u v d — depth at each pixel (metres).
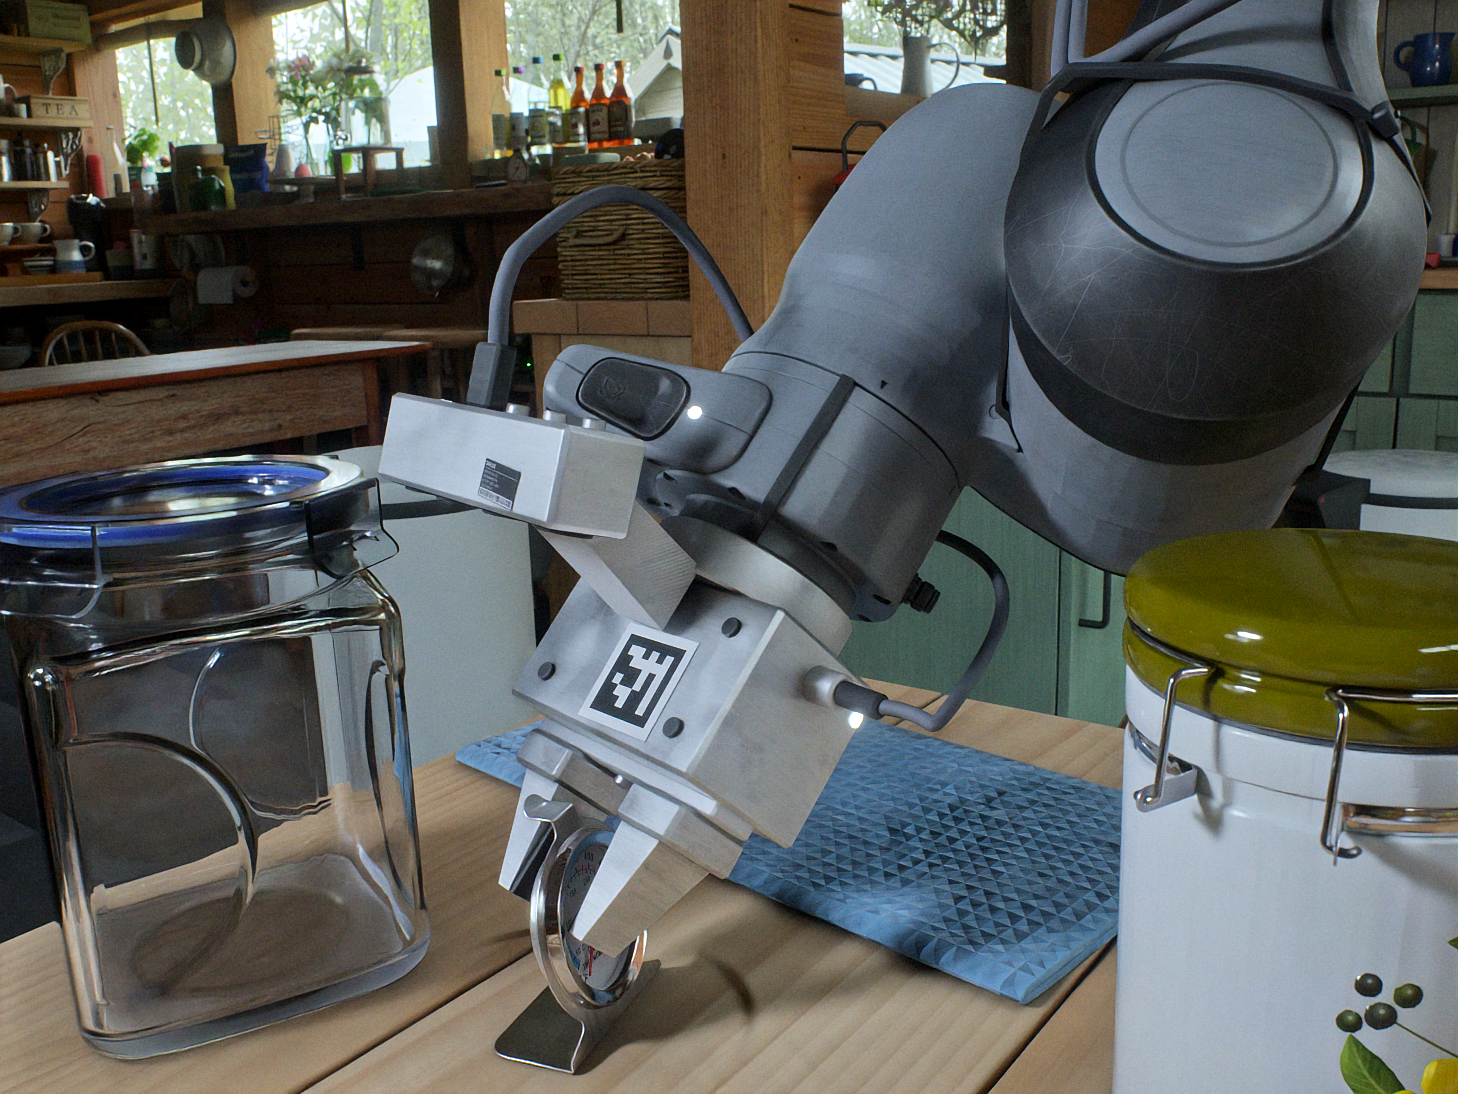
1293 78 0.307
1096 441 0.348
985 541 1.663
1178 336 0.299
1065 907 0.439
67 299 4.883
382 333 3.658
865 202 0.417
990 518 1.652
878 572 0.389
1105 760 0.579
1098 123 0.315
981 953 0.413
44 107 5.140
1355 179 0.296
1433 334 2.290
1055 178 0.317
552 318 2.020
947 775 0.550
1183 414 0.308
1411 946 0.261
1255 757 0.267
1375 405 2.371
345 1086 0.367
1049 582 1.621
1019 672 1.671
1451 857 0.256
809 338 0.399
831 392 0.387
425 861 0.504
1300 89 0.306
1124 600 0.303
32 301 4.779
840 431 0.385
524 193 3.609
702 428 0.390
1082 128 0.317
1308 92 0.306
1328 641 0.252
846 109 1.857
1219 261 0.292
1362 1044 0.268
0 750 2.697
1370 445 2.389
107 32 5.464
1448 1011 0.264
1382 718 0.250
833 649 0.399
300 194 4.448
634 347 1.949
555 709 0.397
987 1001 0.399
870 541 0.385
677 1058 0.376
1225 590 0.279
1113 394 0.313
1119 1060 0.325
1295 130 0.299
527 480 0.316
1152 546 0.397
